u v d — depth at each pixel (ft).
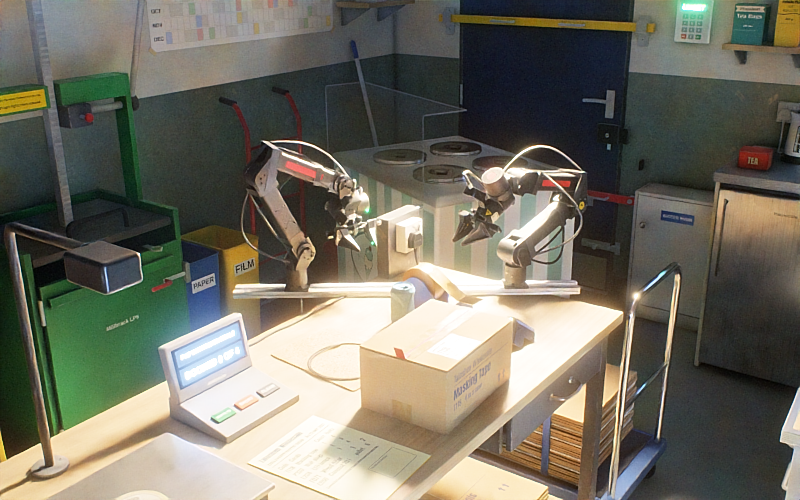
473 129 16.029
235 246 12.524
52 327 9.657
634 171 14.371
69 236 9.842
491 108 15.670
